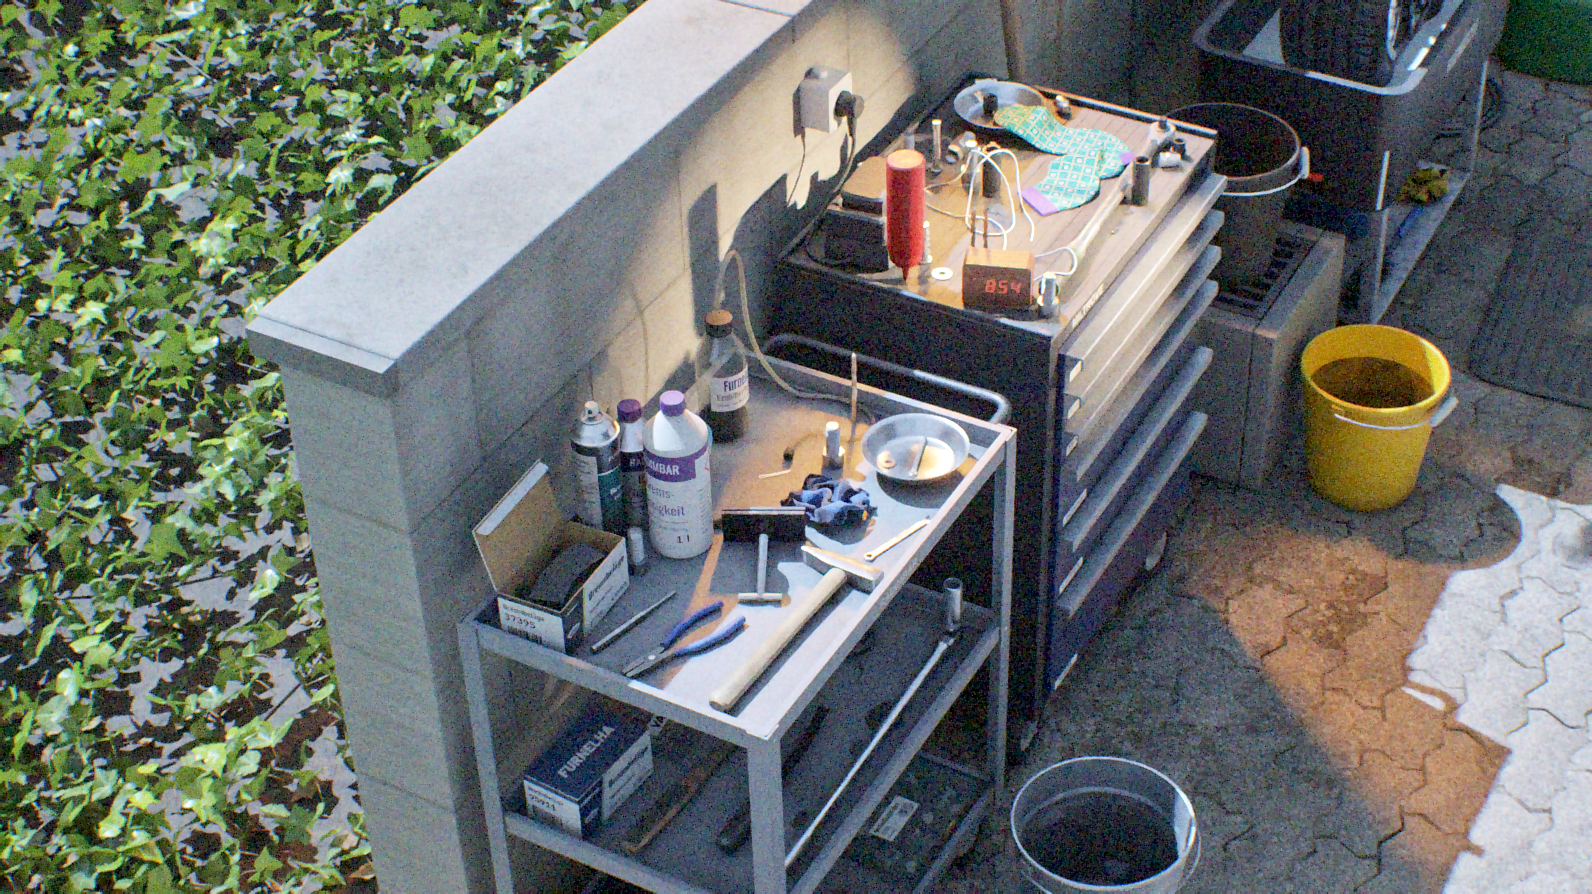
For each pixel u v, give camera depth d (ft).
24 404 17.319
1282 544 15.247
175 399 17.756
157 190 18.819
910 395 12.499
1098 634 14.663
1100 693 14.262
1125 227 12.625
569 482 11.562
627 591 10.965
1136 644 14.581
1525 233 17.890
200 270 19.019
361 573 10.799
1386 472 15.239
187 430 15.871
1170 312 13.054
